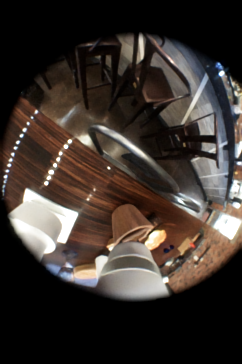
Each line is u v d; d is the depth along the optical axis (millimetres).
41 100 549
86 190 210
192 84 511
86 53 232
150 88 401
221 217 3979
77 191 199
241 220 1950
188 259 2608
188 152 647
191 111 791
